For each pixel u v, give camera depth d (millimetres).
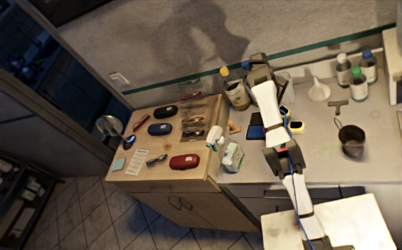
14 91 2087
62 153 2819
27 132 2575
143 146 1592
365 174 959
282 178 804
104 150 2715
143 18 1250
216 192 1408
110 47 1444
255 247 1890
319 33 1125
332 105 1162
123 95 1767
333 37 1126
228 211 1610
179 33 1274
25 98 2146
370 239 893
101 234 2645
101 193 2966
